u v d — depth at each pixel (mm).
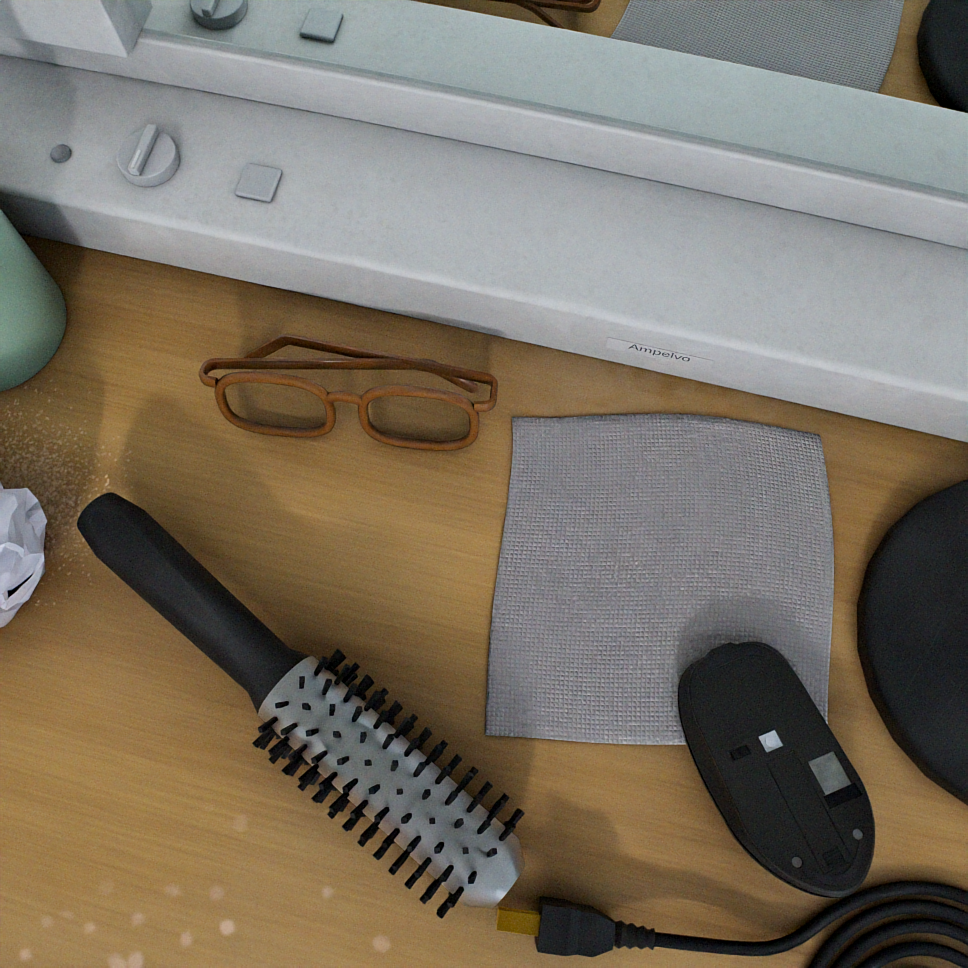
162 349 439
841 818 342
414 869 366
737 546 408
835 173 383
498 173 418
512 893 363
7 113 429
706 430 424
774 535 409
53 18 387
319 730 343
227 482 418
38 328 416
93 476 419
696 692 370
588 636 395
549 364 437
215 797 374
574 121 392
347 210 411
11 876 364
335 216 410
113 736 382
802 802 346
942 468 420
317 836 370
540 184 416
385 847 327
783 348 390
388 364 409
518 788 376
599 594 401
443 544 409
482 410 395
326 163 419
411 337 441
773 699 367
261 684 351
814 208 405
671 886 364
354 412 429
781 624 396
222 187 415
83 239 446
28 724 383
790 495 414
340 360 407
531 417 426
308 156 421
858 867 332
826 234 408
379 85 399
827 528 410
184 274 452
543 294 398
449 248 405
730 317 394
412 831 333
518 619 397
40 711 385
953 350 390
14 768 377
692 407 430
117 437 425
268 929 358
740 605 399
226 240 412
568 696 386
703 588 402
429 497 416
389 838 329
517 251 405
